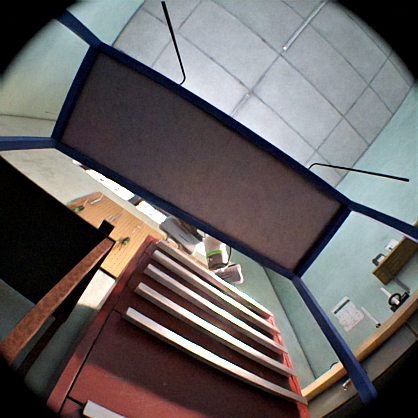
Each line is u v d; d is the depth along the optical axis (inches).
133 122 27.90
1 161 23.22
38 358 24.39
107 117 27.64
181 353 19.03
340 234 96.06
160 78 25.39
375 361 33.76
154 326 17.95
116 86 26.53
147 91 26.80
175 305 21.98
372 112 108.15
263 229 32.44
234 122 27.00
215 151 29.10
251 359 24.57
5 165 23.38
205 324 22.57
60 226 25.73
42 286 28.33
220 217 31.82
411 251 60.44
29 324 12.56
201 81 104.31
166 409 13.76
